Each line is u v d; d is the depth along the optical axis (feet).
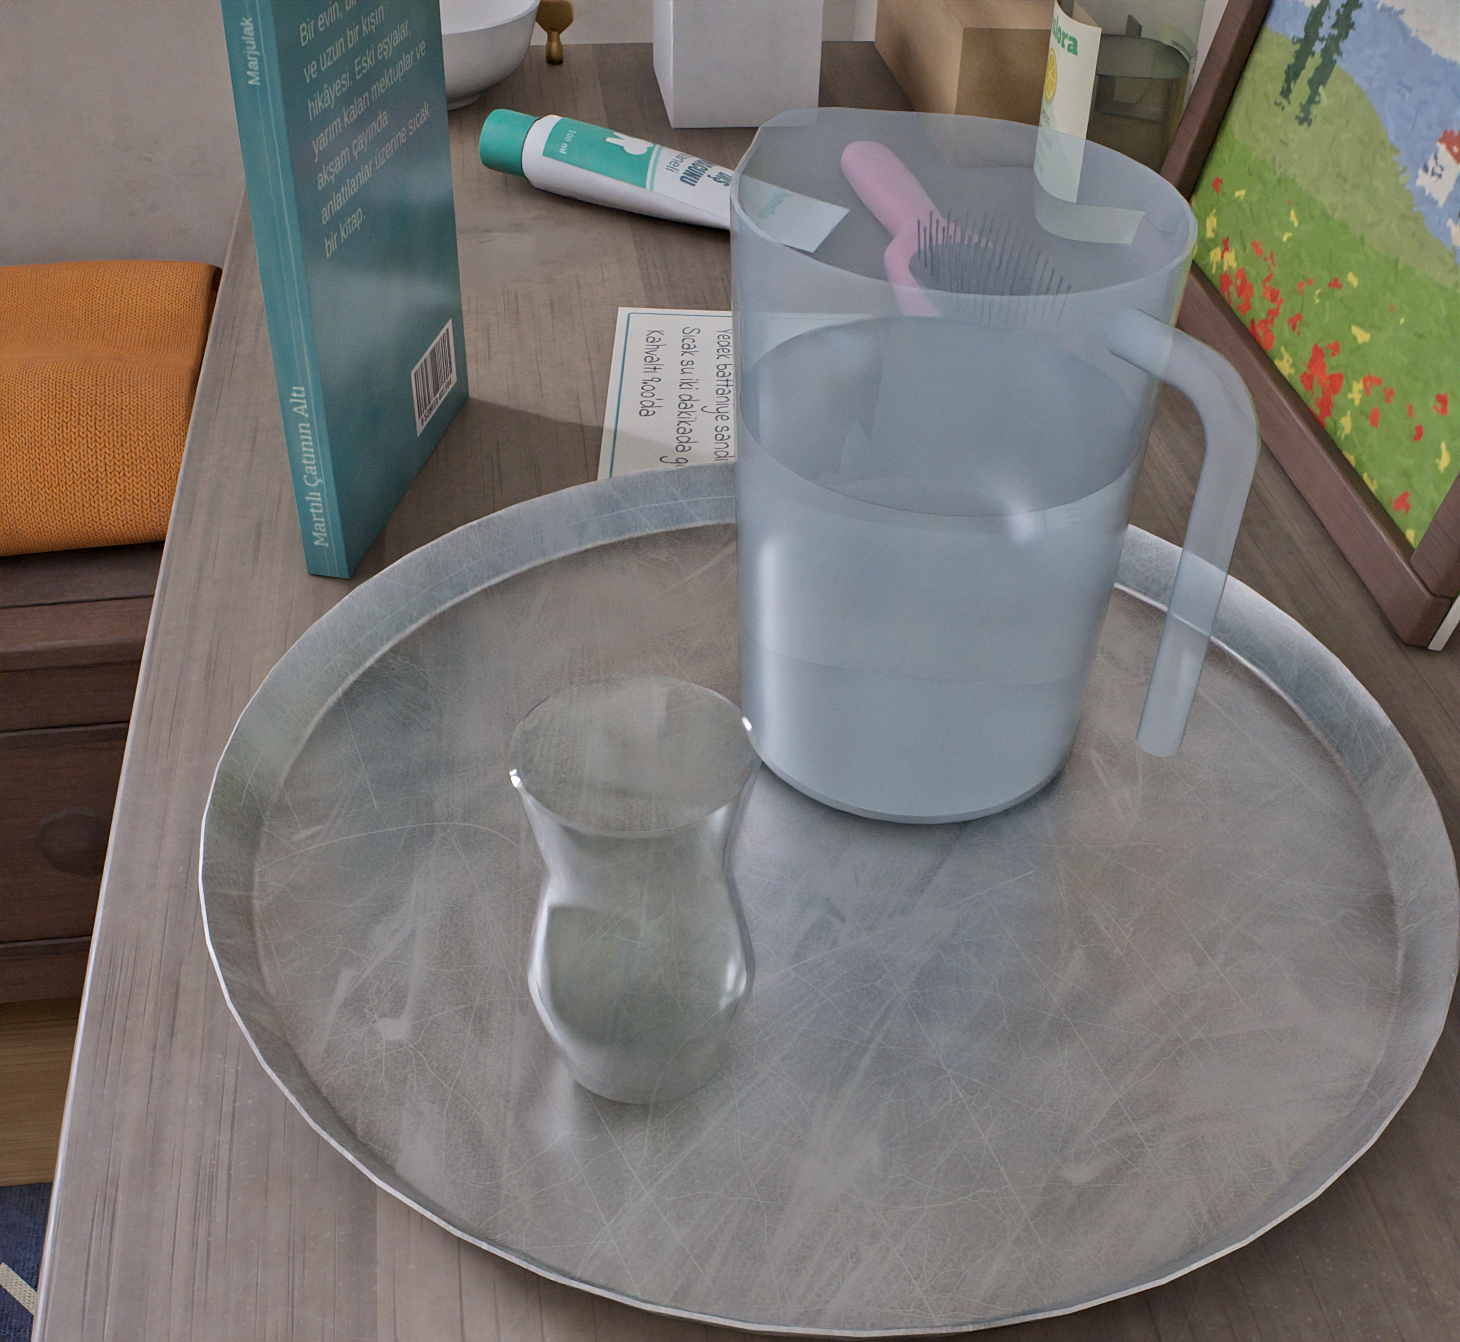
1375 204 1.961
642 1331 1.183
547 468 1.989
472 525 1.778
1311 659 1.715
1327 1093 1.361
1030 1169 1.292
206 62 4.877
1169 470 2.068
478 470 1.979
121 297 4.515
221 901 1.389
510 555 1.809
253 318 2.234
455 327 2.004
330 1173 1.262
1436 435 1.830
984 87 2.650
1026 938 1.468
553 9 2.943
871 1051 1.367
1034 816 1.581
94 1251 1.197
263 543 1.850
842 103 2.926
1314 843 1.577
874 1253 1.230
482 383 2.129
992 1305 1.204
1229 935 1.484
